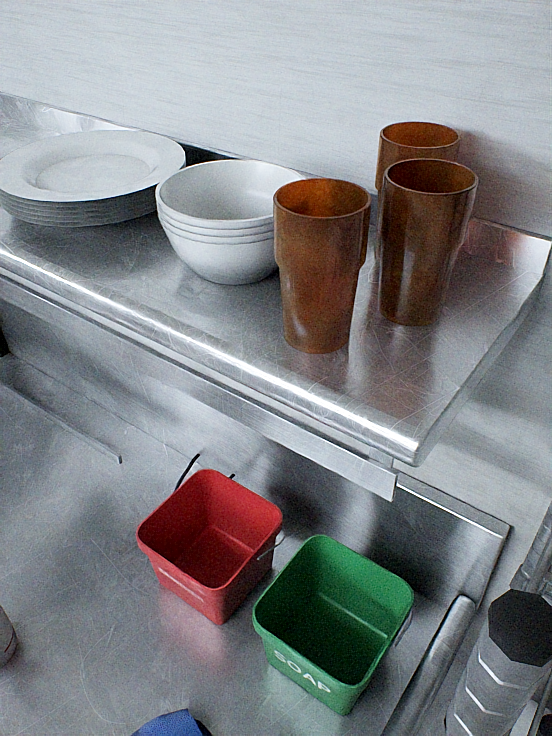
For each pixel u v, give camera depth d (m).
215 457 1.185
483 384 0.747
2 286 0.828
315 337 0.541
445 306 0.576
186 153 0.825
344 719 0.866
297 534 1.106
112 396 1.314
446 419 0.483
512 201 0.608
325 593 1.003
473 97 0.578
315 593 1.010
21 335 1.432
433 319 0.560
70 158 0.788
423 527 0.917
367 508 0.976
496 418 0.763
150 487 1.193
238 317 0.566
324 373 0.502
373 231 0.696
